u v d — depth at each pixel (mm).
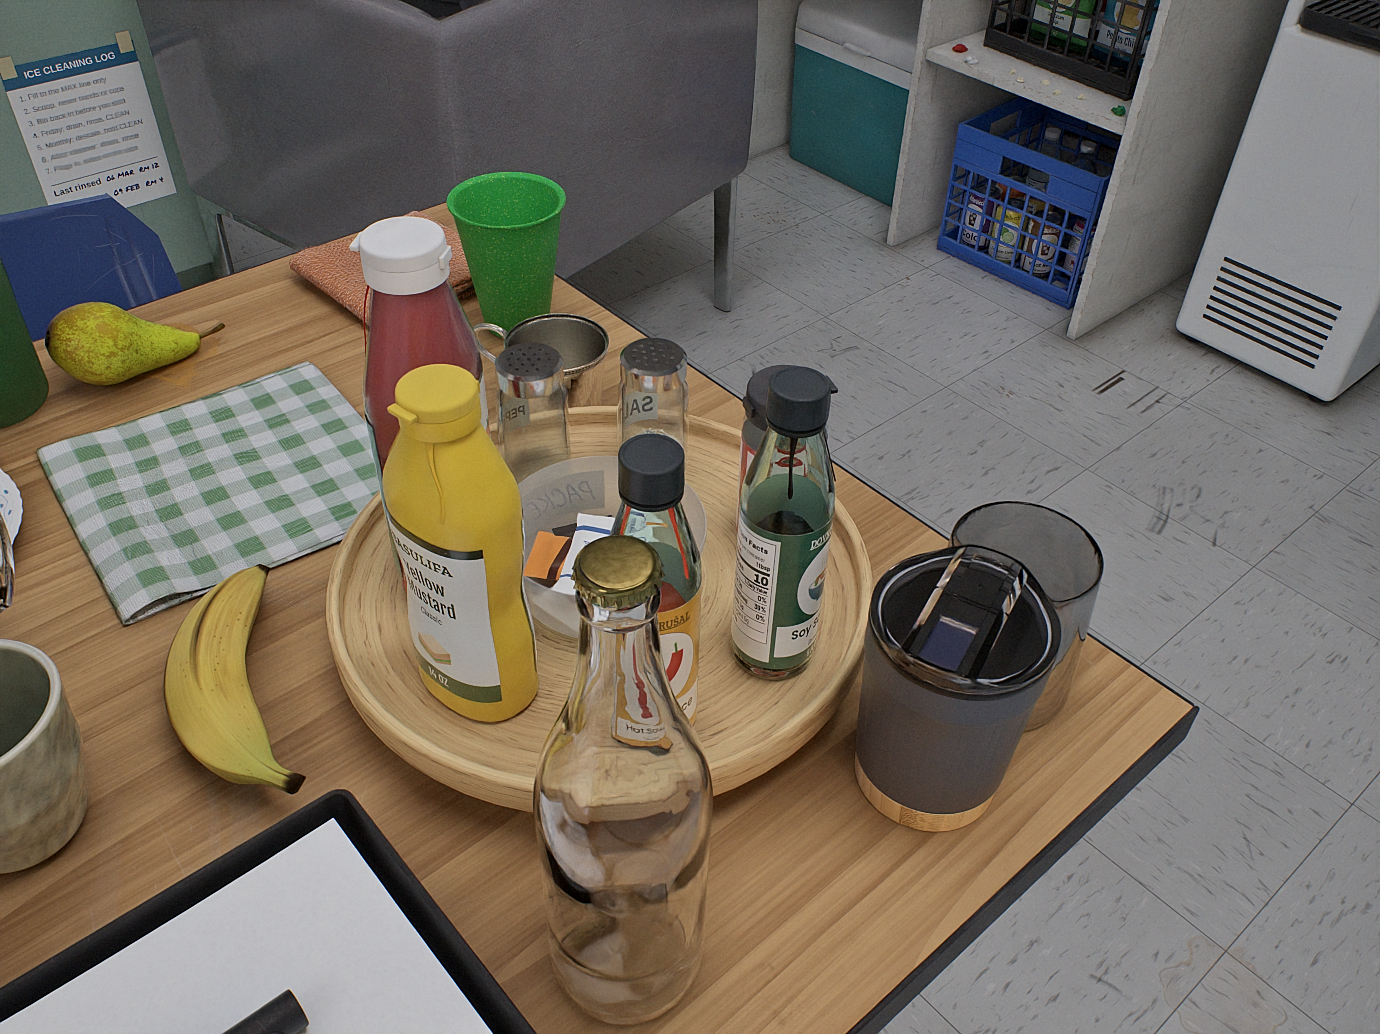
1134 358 2219
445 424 470
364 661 608
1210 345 2219
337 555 650
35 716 562
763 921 539
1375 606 1741
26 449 781
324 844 515
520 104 1567
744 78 1968
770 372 623
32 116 1876
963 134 2332
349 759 601
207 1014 459
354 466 767
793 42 2727
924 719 516
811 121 2721
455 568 506
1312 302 2031
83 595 683
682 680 533
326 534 719
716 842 569
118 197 2031
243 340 883
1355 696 1610
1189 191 2255
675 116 1851
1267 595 1753
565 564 639
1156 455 1999
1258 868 1406
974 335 2266
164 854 558
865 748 569
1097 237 2122
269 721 618
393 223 536
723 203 2162
